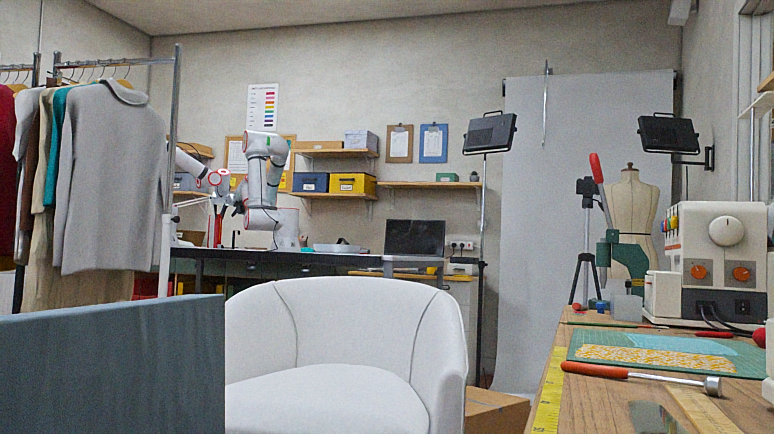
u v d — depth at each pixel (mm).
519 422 2522
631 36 4589
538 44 4789
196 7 5130
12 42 4482
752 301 1287
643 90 4403
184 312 611
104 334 491
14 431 401
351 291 1947
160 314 569
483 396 2650
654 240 4309
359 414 1296
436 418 1245
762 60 2793
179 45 2135
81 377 462
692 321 1317
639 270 1757
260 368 1729
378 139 5127
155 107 5819
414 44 5094
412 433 1251
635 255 1763
